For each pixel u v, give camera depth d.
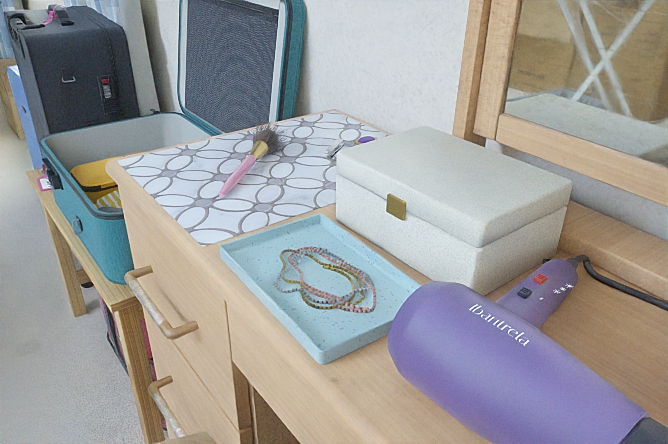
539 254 0.563
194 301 0.672
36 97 1.516
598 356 0.458
